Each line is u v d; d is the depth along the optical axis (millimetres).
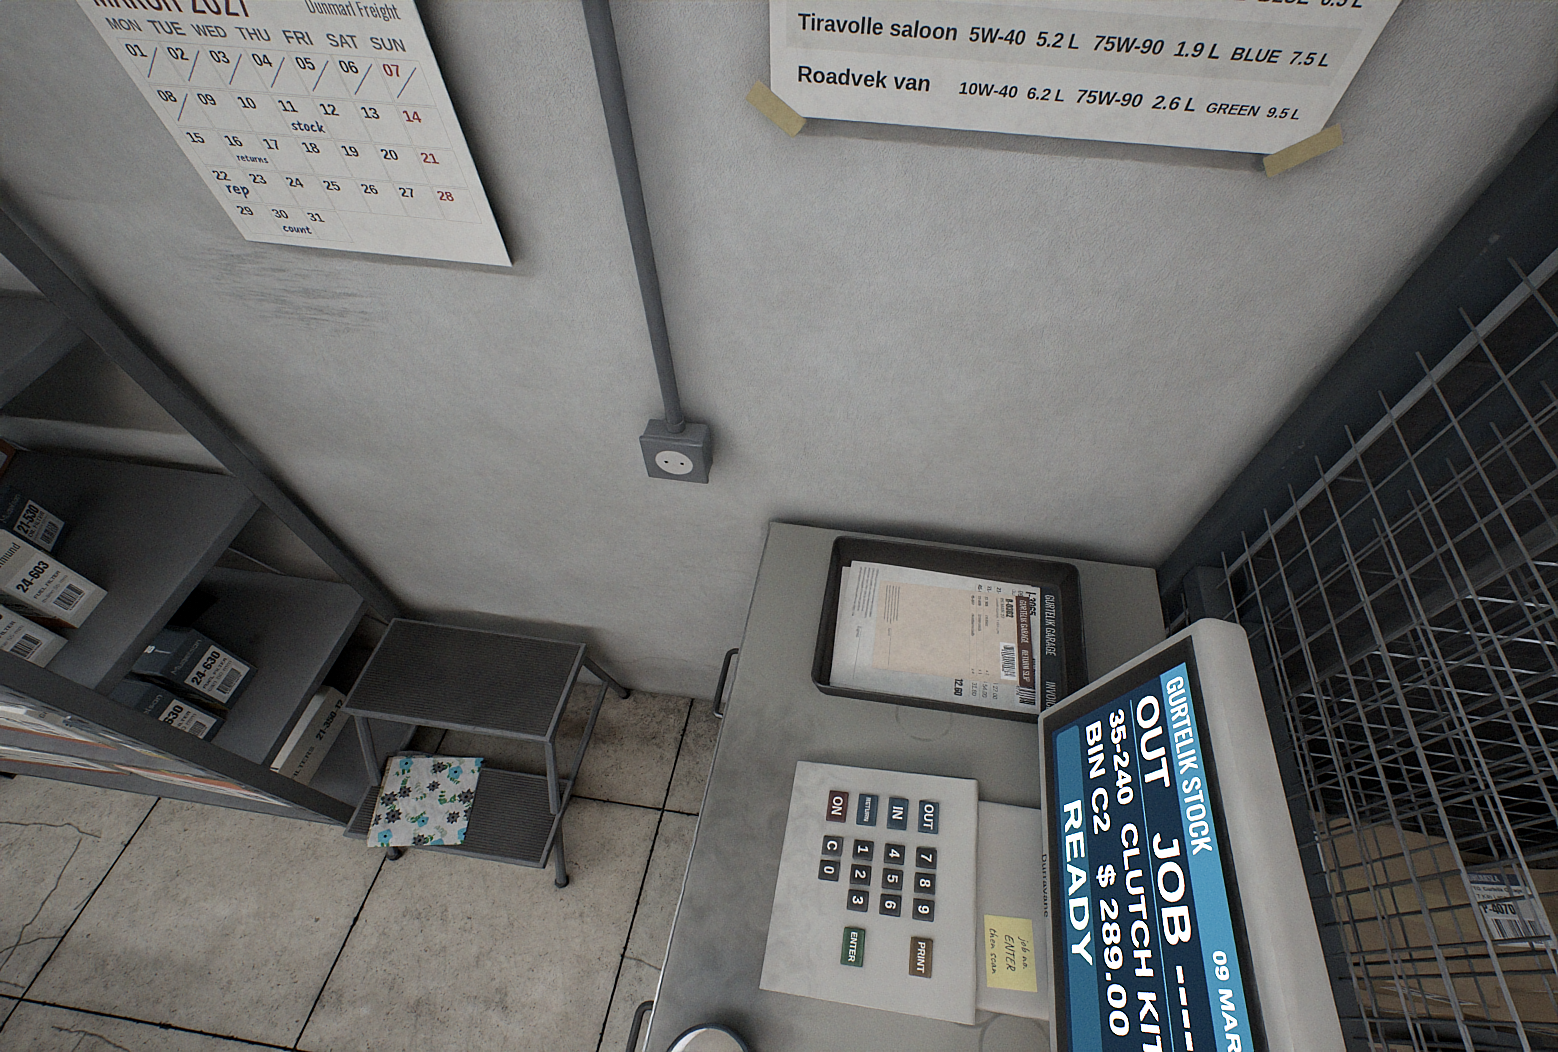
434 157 671
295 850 1679
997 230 682
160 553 1115
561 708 1440
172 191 782
